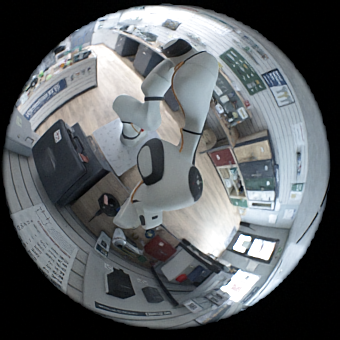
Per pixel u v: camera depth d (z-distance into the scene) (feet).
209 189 7.439
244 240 7.798
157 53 3.439
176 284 1.885
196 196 0.571
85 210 1.719
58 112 3.062
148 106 1.163
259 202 5.555
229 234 8.798
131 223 0.815
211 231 7.331
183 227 6.098
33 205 0.436
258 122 3.948
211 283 1.088
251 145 4.279
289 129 2.284
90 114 4.186
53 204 1.011
